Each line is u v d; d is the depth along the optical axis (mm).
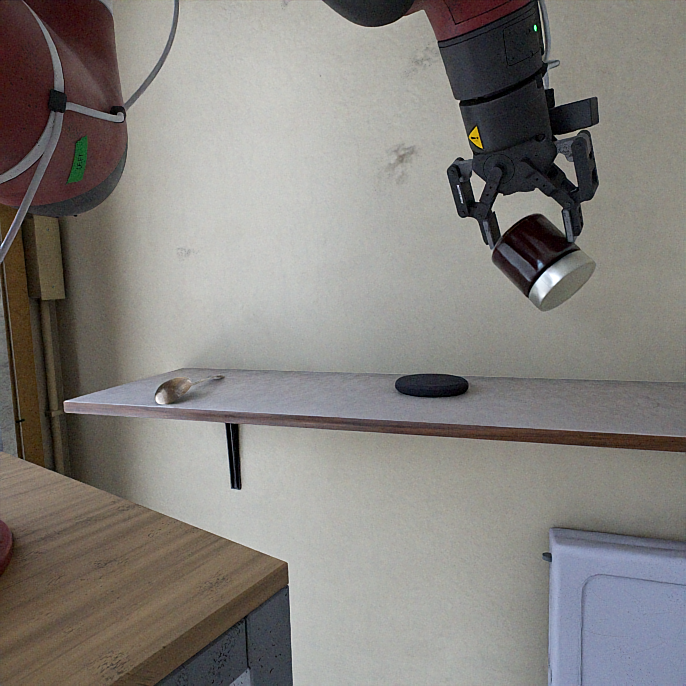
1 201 391
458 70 442
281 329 902
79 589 308
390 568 895
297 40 832
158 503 1029
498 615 847
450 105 774
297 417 602
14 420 941
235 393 726
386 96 800
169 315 968
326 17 813
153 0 899
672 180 700
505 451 812
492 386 729
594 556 709
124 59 930
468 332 806
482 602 853
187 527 384
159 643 260
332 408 625
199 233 928
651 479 753
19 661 249
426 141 791
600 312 747
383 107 804
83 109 340
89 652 254
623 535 766
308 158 850
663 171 702
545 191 492
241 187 892
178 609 286
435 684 896
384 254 831
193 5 878
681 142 692
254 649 310
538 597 824
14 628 274
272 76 851
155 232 955
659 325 726
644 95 698
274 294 898
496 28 409
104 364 1027
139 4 908
